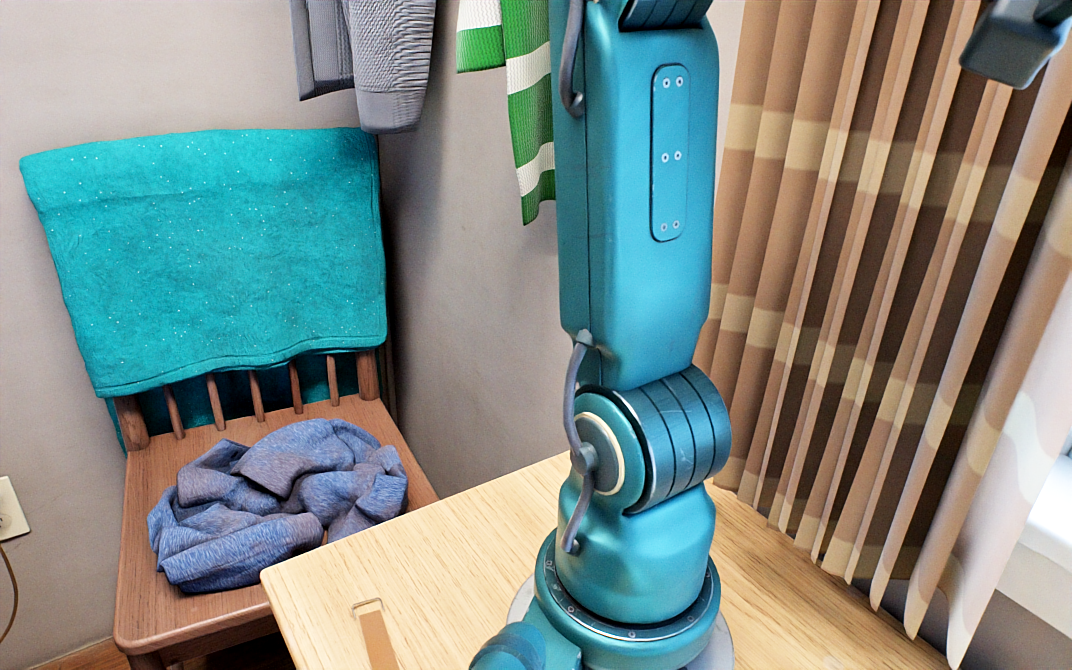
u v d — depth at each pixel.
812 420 0.460
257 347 1.107
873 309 0.408
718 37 0.569
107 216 0.963
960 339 0.373
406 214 1.179
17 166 0.960
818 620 0.543
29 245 1.006
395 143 1.147
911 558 0.466
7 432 1.095
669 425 0.359
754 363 0.496
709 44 0.327
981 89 0.347
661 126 0.320
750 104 0.450
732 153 0.466
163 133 1.036
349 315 1.164
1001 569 0.380
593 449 0.369
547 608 0.424
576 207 0.341
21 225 0.990
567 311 0.369
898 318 0.407
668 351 0.368
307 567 0.572
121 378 1.030
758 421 0.501
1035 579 0.452
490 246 0.967
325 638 0.516
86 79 0.960
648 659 0.401
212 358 1.101
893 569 0.470
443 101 0.978
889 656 0.517
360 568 0.573
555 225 0.825
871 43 0.375
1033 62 0.233
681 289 0.355
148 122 1.020
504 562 0.583
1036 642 0.473
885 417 0.418
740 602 0.555
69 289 0.968
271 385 1.264
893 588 0.557
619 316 0.341
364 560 0.580
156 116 1.022
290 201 1.062
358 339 1.179
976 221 0.357
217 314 1.078
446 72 0.951
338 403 1.224
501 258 0.949
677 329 0.363
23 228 0.993
